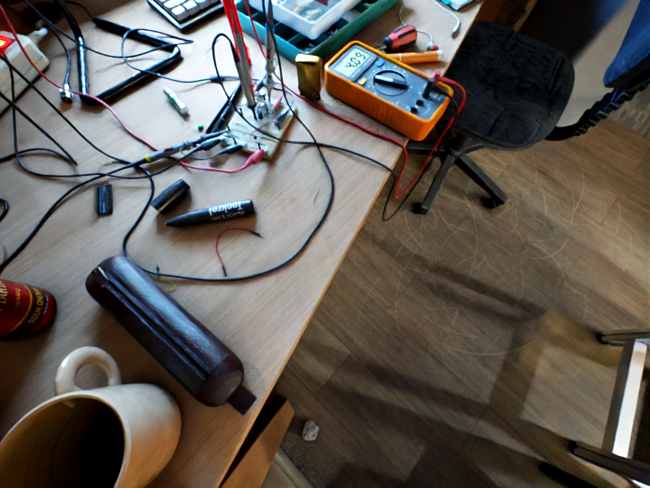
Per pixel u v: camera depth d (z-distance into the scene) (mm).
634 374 901
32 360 315
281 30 508
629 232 1249
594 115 810
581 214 1274
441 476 896
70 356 243
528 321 1087
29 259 356
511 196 1296
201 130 442
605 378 1023
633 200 1313
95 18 509
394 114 429
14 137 410
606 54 1051
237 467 375
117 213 384
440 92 420
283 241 378
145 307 303
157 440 242
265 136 432
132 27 523
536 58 918
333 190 411
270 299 349
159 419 251
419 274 1140
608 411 985
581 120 861
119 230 375
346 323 1058
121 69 483
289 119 448
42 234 369
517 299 1117
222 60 502
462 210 1258
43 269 352
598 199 1308
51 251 361
